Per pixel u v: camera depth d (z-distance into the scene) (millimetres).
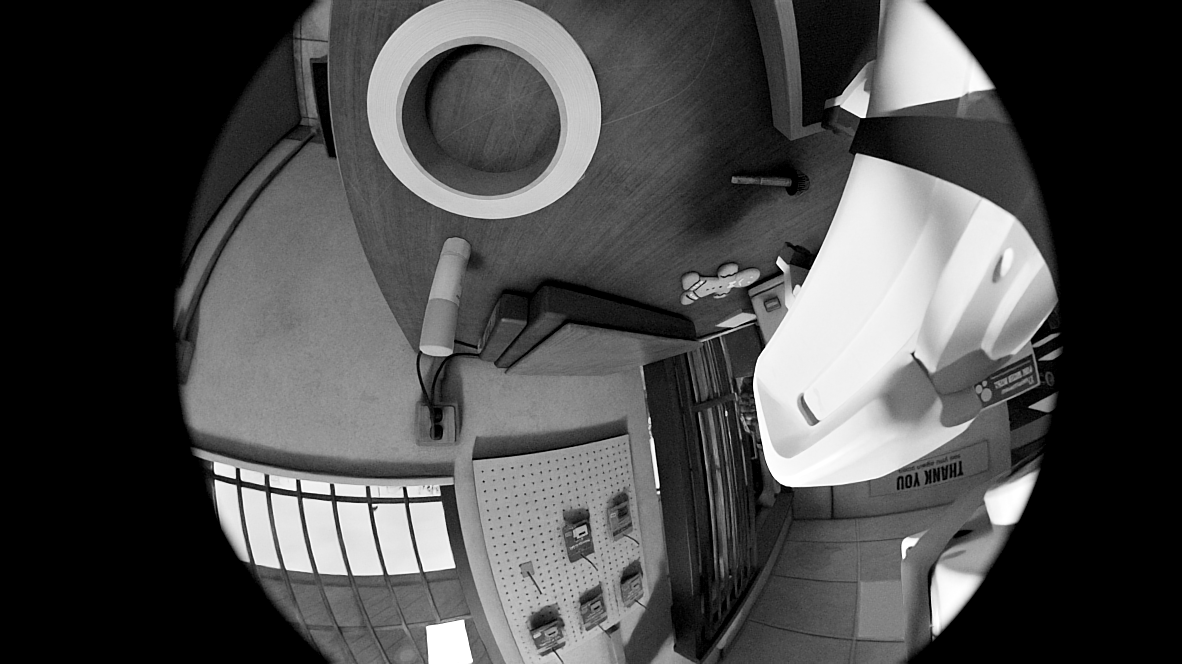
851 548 880
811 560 1026
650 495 710
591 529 503
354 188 75
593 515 527
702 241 202
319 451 186
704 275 267
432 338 118
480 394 497
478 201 102
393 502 357
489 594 275
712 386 1076
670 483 647
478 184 101
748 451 1002
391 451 305
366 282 362
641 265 233
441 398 415
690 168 125
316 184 249
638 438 777
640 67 65
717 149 110
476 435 452
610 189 138
